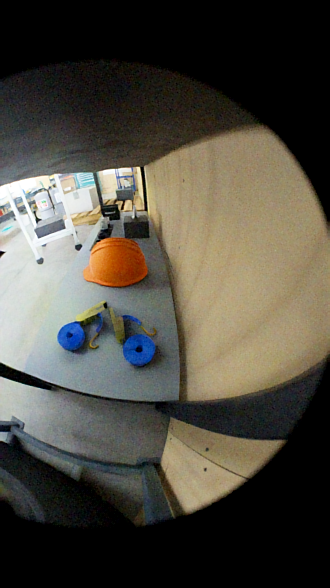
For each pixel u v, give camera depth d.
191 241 0.317
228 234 0.145
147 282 0.535
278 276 0.055
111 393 0.296
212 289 0.221
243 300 0.123
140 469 0.162
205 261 0.247
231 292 0.154
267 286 0.074
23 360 0.584
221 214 0.149
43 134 0.074
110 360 0.361
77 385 0.325
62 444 0.296
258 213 0.066
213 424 0.064
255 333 0.090
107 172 3.459
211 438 0.083
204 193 0.182
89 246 0.841
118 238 0.522
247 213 0.086
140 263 0.504
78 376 0.344
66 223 1.223
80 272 0.667
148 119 0.059
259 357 0.072
